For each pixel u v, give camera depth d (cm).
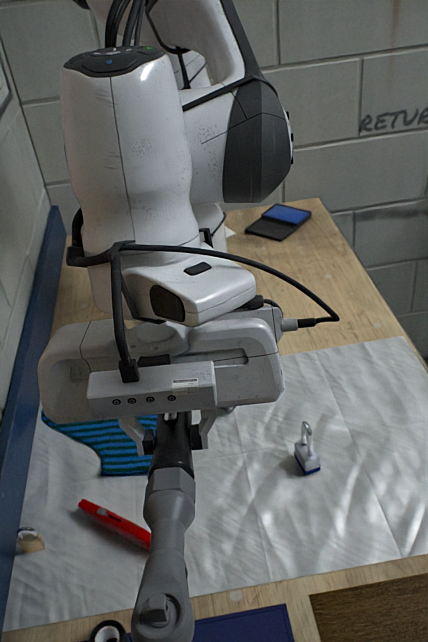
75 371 46.2
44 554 78.4
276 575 72.8
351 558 73.6
